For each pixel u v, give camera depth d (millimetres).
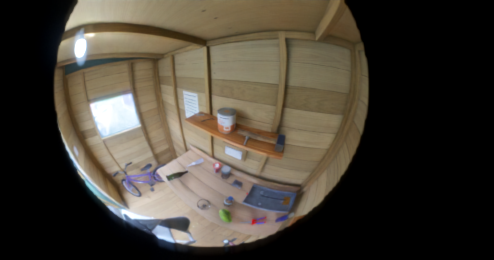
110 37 341
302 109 391
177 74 1034
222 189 572
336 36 164
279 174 487
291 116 436
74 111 356
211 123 652
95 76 677
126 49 664
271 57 463
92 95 650
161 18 323
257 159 610
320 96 313
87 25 118
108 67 821
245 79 586
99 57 531
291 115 436
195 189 574
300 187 305
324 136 283
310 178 267
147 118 1327
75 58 267
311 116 354
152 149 1373
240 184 600
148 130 1336
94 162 420
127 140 1042
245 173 705
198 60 801
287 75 426
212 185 619
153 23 351
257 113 572
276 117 467
